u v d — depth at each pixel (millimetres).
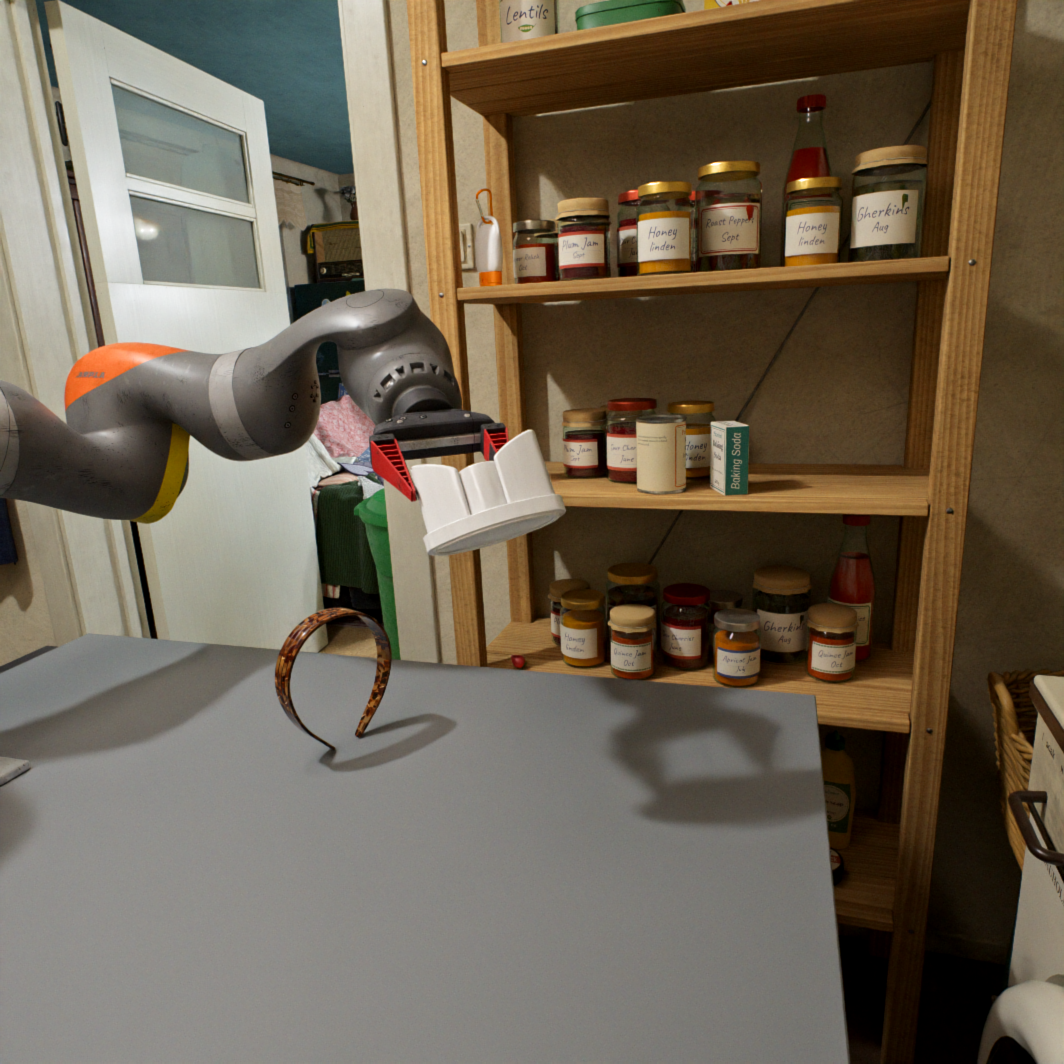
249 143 2610
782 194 1285
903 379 1299
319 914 616
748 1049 486
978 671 1381
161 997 545
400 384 817
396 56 1419
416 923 602
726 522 1450
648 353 1416
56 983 561
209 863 683
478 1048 495
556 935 584
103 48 1978
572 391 1477
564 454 1325
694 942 572
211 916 620
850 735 1481
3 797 799
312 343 879
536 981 544
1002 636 1354
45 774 839
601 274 1135
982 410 1275
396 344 857
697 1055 483
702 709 914
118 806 774
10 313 1826
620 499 1169
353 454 3948
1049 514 1284
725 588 1483
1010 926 1480
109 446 966
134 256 2093
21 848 716
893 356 1295
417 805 753
